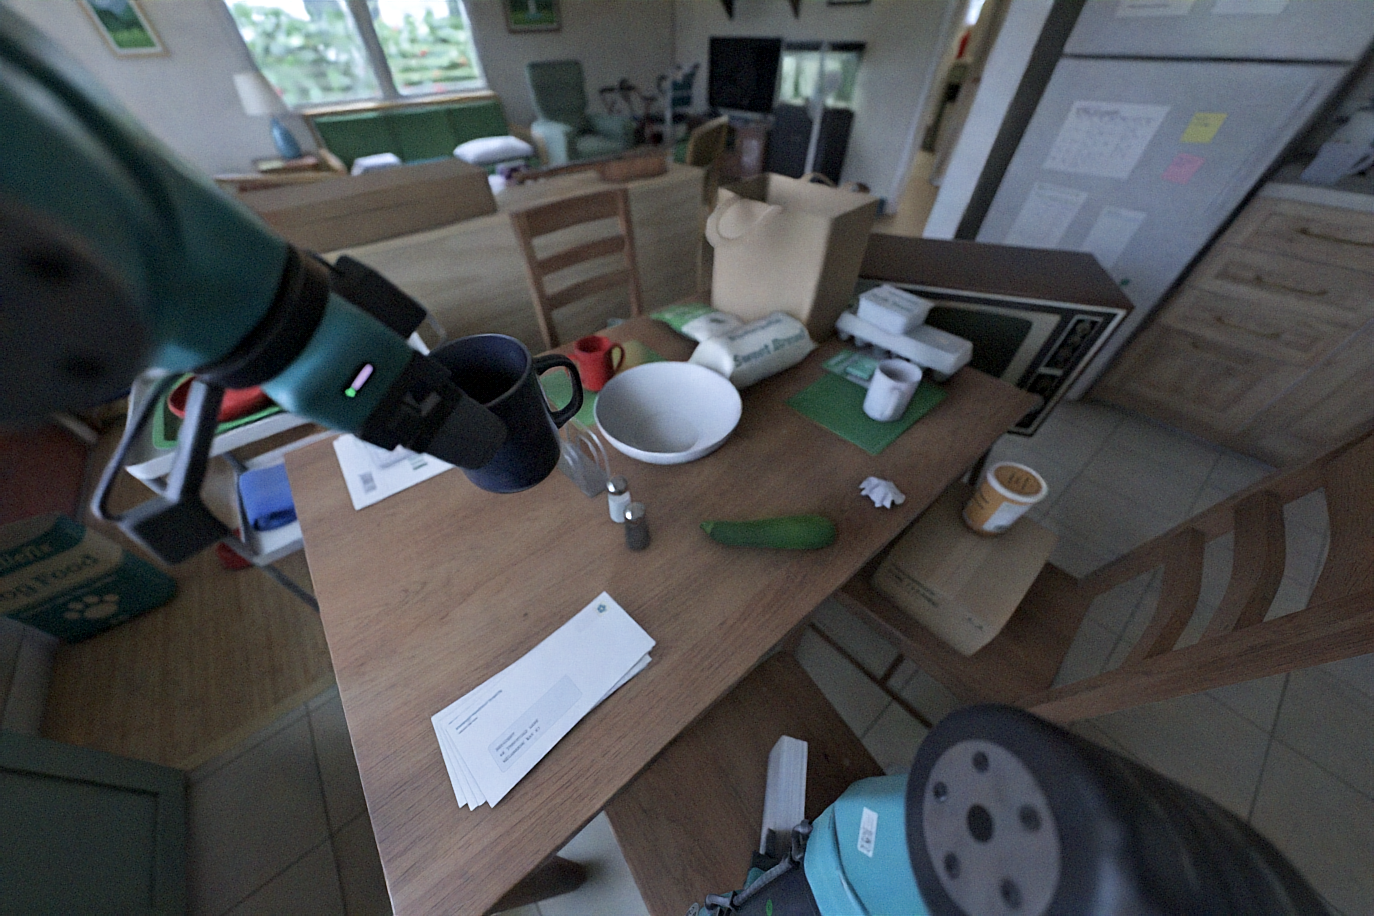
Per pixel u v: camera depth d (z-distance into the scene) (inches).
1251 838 6.85
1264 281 59.33
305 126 142.37
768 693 31.42
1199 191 58.39
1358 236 53.45
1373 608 15.19
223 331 6.36
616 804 27.14
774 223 37.03
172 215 5.28
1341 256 54.88
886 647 51.11
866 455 31.75
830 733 29.60
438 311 55.45
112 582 51.67
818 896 11.16
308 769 43.76
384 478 30.85
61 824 31.46
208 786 42.93
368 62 144.44
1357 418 59.47
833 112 146.09
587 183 63.37
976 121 70.48
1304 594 54.74
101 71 114.69
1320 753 43.15
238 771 43.75
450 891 16.21
